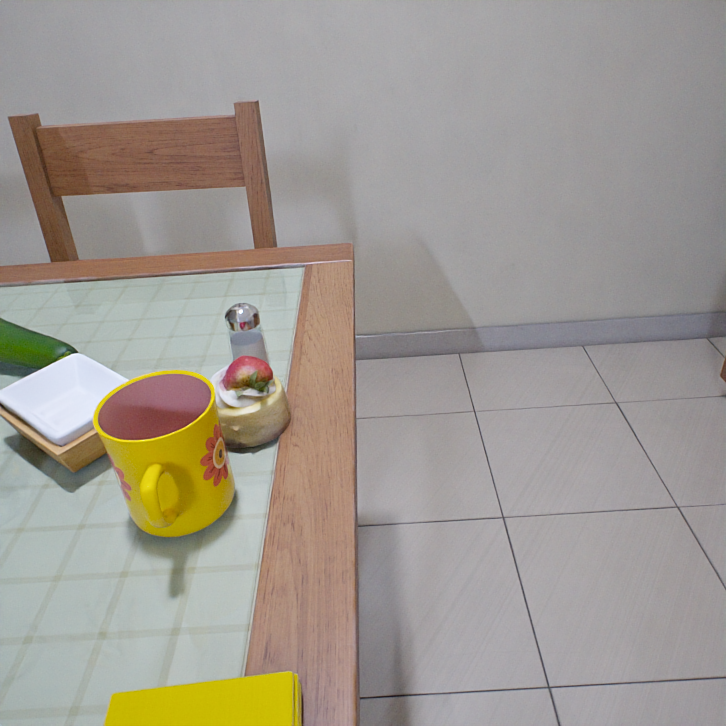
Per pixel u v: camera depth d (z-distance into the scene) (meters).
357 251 1.867
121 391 0.483
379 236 1.843
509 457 1.630
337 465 0.540
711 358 1.951
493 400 1.839
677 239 1.870
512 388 1.883
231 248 1.853
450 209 1.803
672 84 1.634
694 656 1.154
